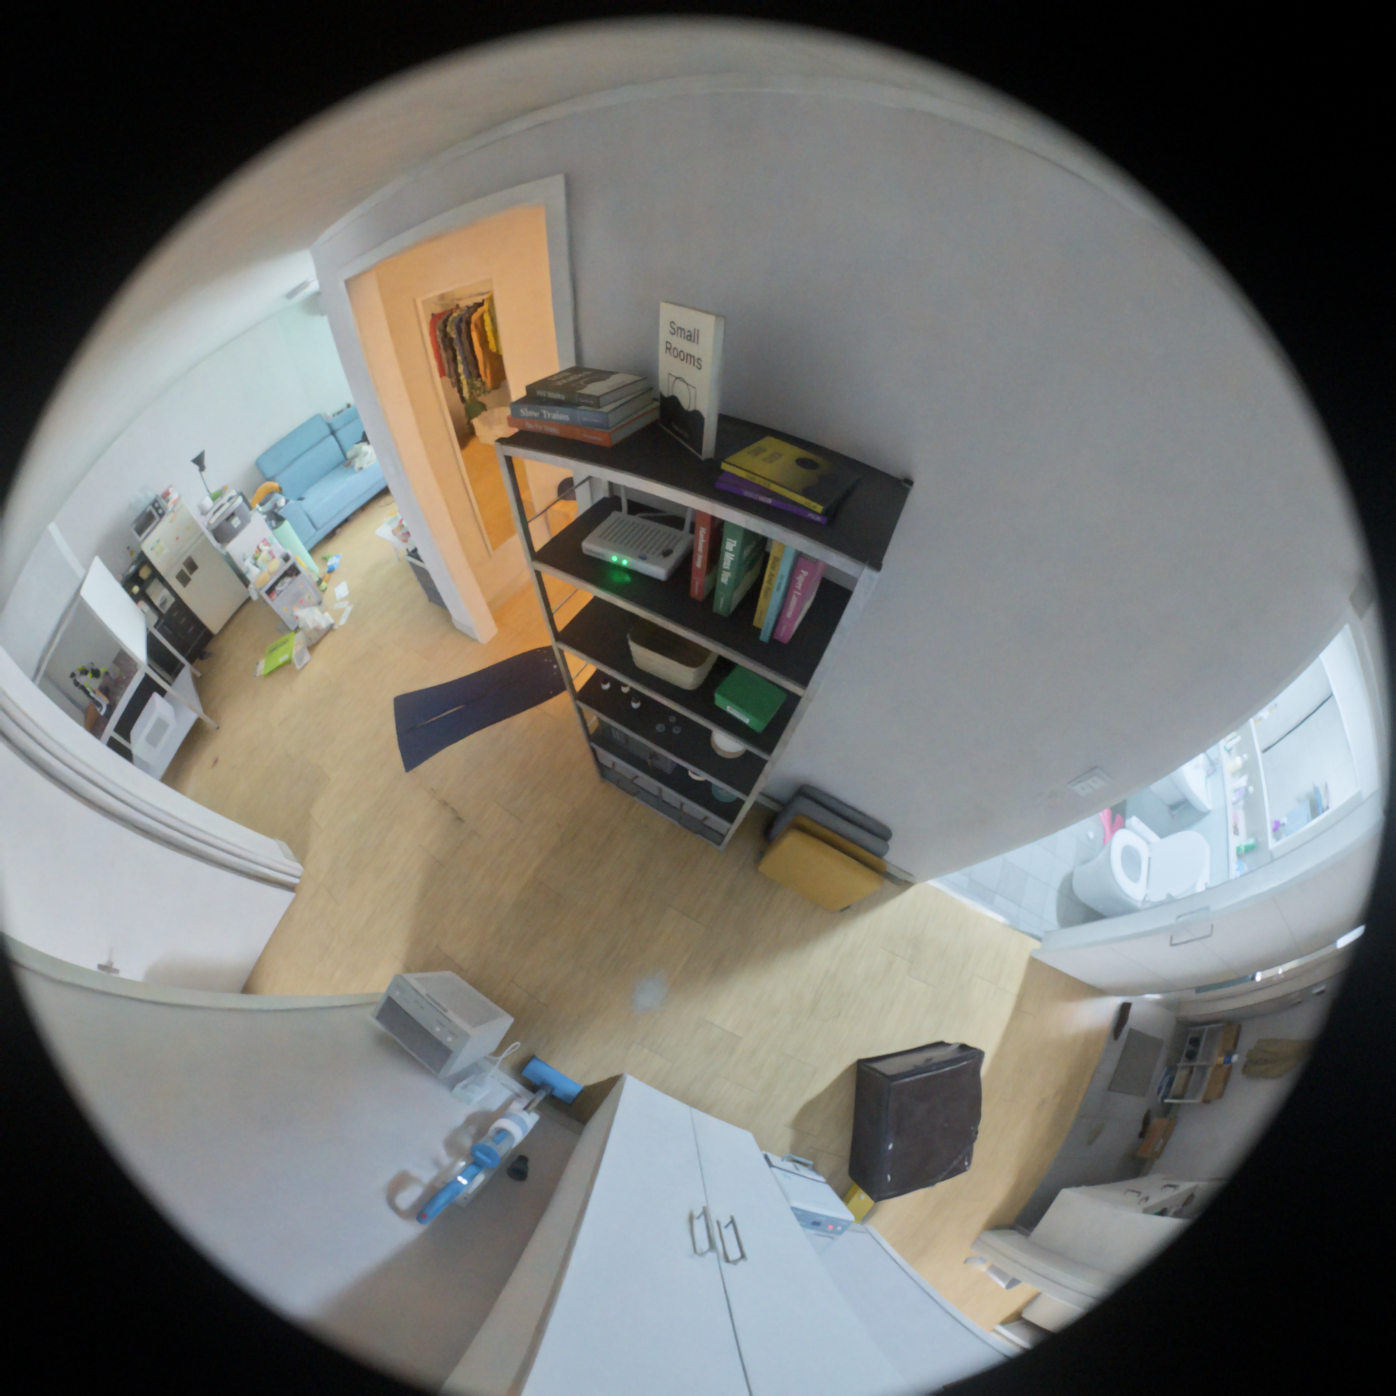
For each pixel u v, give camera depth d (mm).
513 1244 454
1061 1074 1238
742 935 1721
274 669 2257
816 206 275
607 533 842
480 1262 341
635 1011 1556
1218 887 641
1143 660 504
